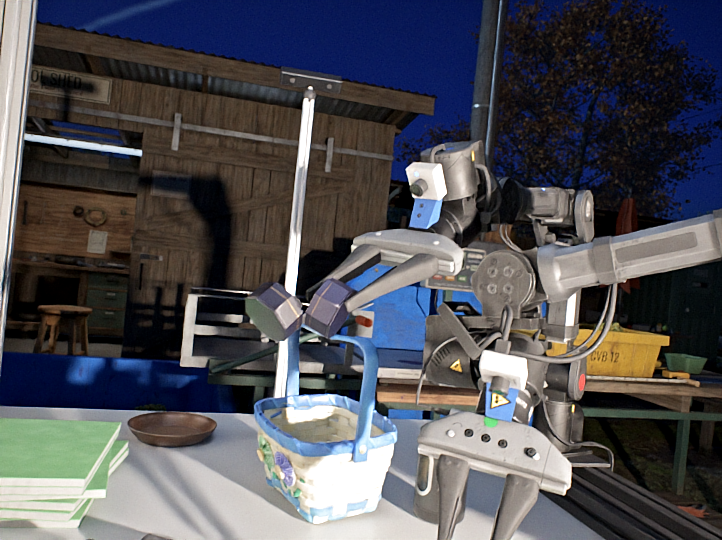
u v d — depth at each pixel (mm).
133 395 2542
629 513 754
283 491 765
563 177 21706
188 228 4787
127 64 4759
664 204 15731
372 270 2827
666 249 483
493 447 500
